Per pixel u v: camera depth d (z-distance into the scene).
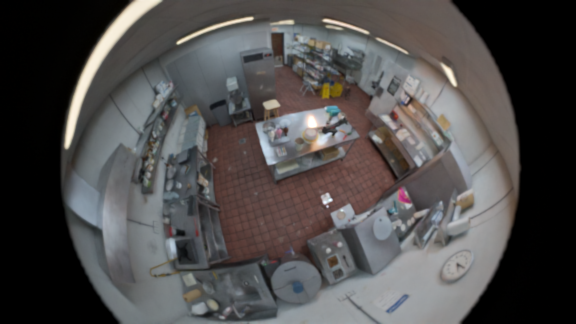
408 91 1.696
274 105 2.717
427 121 1.651
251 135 3.261
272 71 2.350
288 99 4.110
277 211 2.345
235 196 2.463
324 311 0.656
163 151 1.638
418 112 1.810
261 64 2.116
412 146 2.075
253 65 2.073
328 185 2.603
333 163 2.862
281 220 2.260
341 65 4.887
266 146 1.955
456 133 0.967
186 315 0.465
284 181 2.644
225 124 3.465
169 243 1.112
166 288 0.569
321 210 2.351
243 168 2.784
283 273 1.057
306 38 3.351
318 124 2.211
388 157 2.694
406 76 1.768
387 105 2.798
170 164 1.775
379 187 2.561
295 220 2.262
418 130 1.982
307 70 4.188
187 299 0.593
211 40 1.525
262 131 2.113
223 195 2.461
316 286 0.971
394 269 0.749
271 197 2.475
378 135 2.998
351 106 4.060
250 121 3.539
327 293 0.974
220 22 0.806
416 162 1.855
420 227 0.811
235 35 1.671
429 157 1.828
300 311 0.762
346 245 1.318
